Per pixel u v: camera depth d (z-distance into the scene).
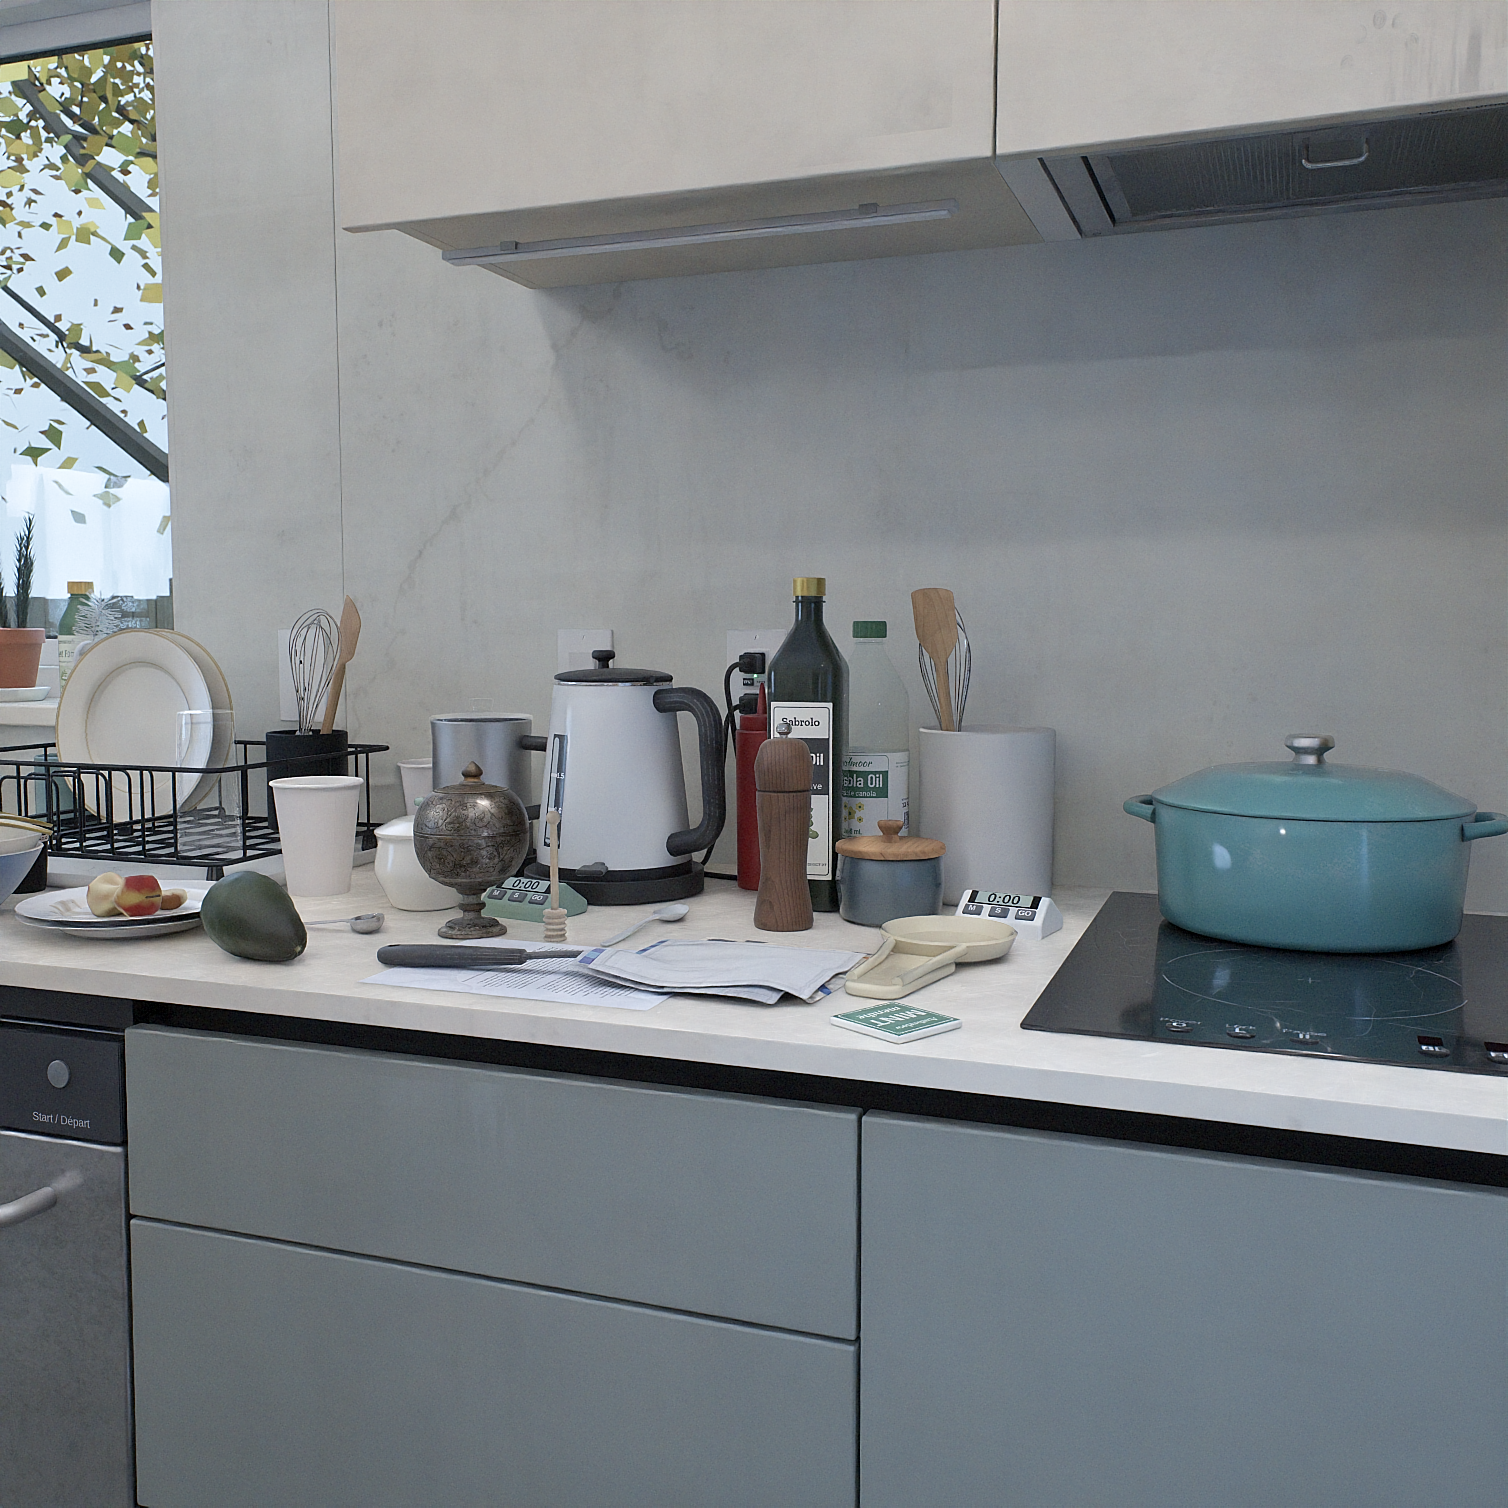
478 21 1.273
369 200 1.325
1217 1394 0.875
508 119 1.270
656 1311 1.006
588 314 1.650
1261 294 1.403
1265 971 1.117
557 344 1.667
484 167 1.282
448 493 1.731
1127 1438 0.896
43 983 1.160
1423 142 1.185
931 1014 0.983
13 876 1.339
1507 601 1.349
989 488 1.507
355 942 1.236
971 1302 0.924
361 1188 1.082
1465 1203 0.819
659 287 1.618
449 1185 1.055
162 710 1.709
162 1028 1.149
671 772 1.438
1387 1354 0.840
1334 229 1.377
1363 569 1.389
